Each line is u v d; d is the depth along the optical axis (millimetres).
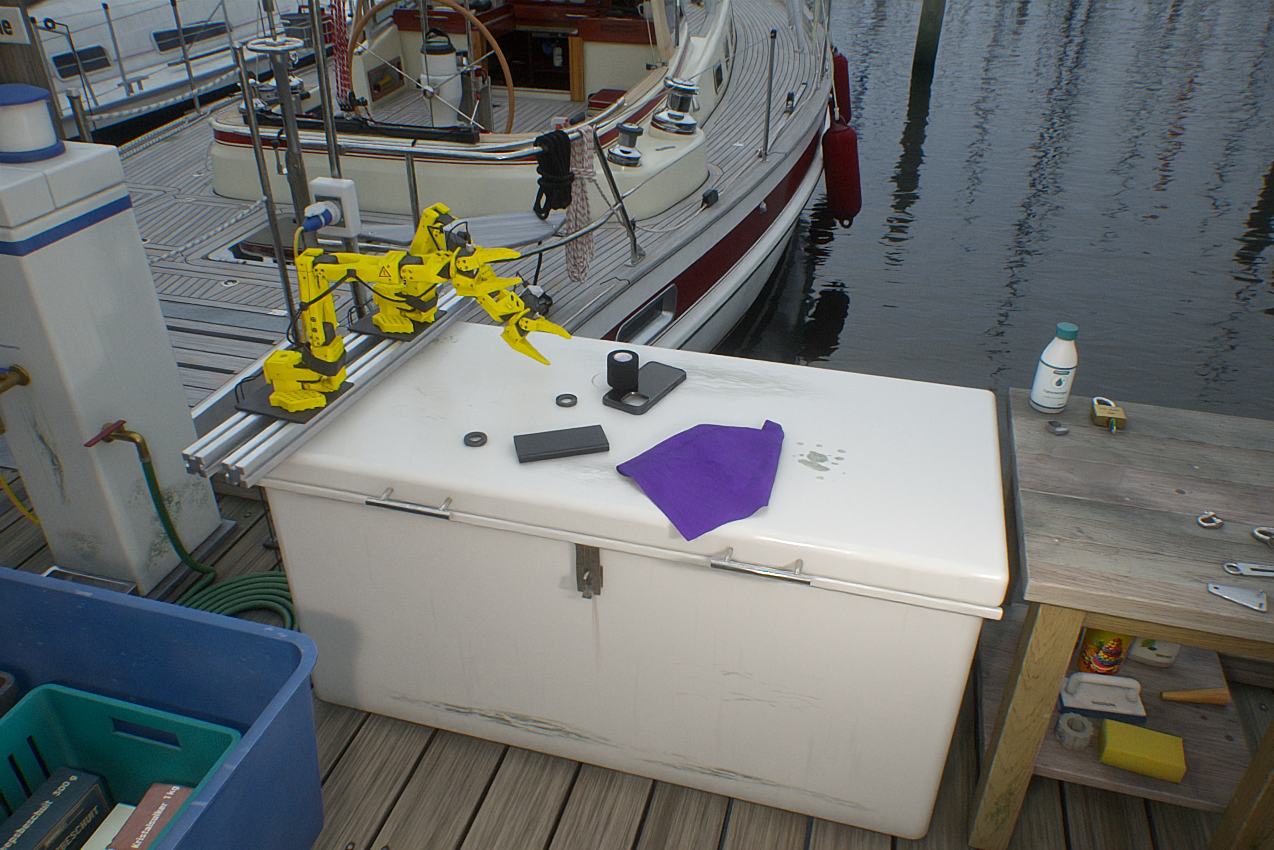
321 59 2750
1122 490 1447
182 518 2159
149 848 1010
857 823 1627
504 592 1571
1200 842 1614
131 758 1225
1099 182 8127
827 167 6314
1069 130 9562
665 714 1617
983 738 1609
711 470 1465
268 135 4247
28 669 1345
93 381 1854
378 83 6053
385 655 1739
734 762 1632
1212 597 1244
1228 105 10489
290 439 1509
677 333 4105
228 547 2271
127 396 1944
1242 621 1216
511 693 1698
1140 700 1639
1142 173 8351
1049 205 7613
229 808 1039
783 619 1439
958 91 10999
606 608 1527
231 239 3981
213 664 1228
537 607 1568
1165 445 1554
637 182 4142
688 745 1642
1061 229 7149
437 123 5045
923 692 1438
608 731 1679
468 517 1486
